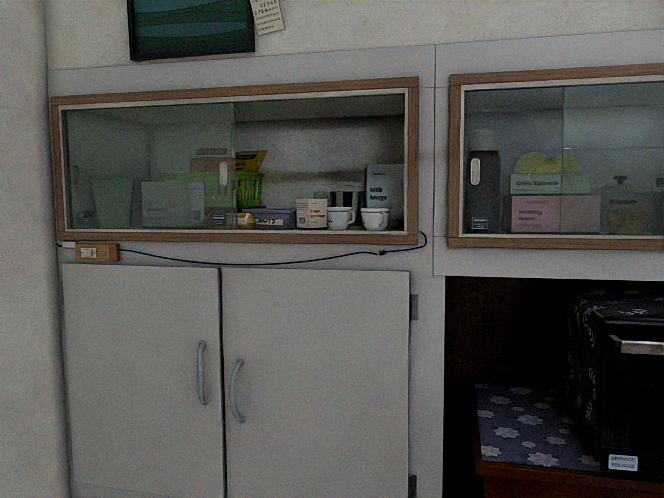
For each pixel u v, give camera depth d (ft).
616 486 3.577
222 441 4.807
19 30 4.648
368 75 4.311
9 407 4.601
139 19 4.682
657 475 3.489
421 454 4.511
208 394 4.780
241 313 4.689
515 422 4.444
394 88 4.223
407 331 4.379
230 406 4.646
